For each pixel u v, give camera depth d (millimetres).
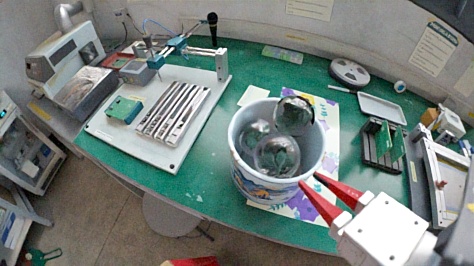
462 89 461
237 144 408
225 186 418
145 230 1007
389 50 585
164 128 482
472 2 196
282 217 372
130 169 442
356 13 545
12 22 603
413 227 113
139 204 1108
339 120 530
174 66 687
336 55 731
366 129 470
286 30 708
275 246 960
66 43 605
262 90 608
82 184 1166
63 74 652
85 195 1114
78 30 642
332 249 321
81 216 1013
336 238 158
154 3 806
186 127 488
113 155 466
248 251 949
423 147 387
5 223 589
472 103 457
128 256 896
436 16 355
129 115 502
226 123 527
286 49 782
